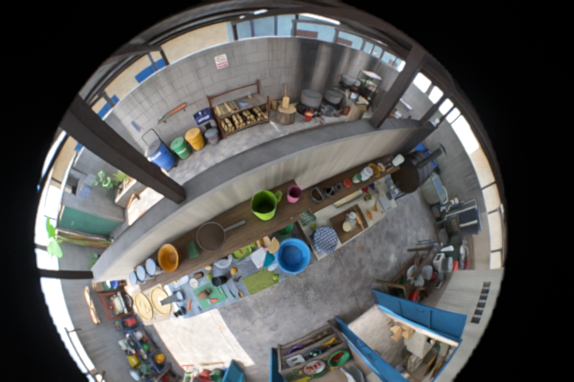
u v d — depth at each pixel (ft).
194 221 2.458
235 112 7.019
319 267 7.474
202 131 8.015
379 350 6.264
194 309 4.552
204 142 8.583
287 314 7.084
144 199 8.293
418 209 7.953
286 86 7.519
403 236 7.640
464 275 2.289
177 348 6.542
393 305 5.255
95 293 4.308
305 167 2.593
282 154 1.886
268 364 6.487
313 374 4.219
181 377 5.906
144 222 1.761
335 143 2.056
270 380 3.951
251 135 8.878
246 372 6.345
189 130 7.401
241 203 2.804
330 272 7.418
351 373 3.454
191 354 6.507
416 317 3.444
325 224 5.113
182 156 8.277
